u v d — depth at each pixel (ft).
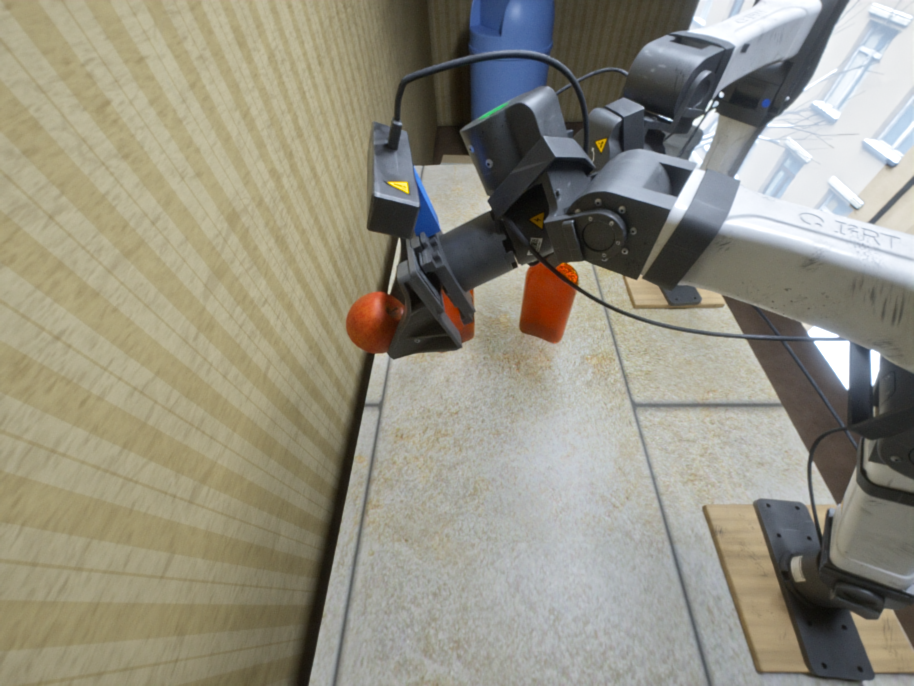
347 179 3.001
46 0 0.874
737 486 1.786
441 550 1.672
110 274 1.043
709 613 1.493
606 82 9.184
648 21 8.187
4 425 0.798
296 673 2.080
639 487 1.803
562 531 1.700
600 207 0.771
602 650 1.437
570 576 1.592
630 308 2.508
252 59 1.717
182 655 1.278
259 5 1.770
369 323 1.123
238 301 1.615
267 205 1.844
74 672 0.928
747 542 1.602
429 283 0.944
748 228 0.671
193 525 1.343
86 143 0.975
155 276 1.193
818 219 0.663
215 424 1.465
